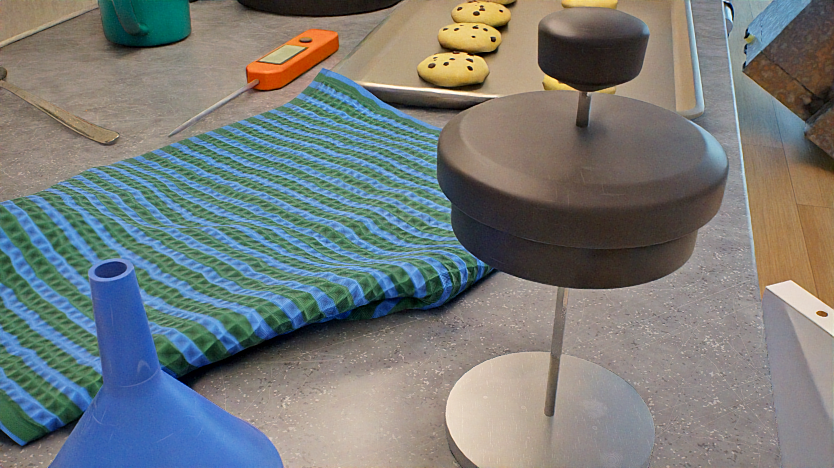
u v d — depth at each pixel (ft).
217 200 1.533
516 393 1.049
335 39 2.332
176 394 0.841
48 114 1.861
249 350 1.168
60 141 1.793
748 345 1.190
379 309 1.230
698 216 0.755
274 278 1.219
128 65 2.238
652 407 1.073
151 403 0.814
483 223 0.772
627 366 1.146
